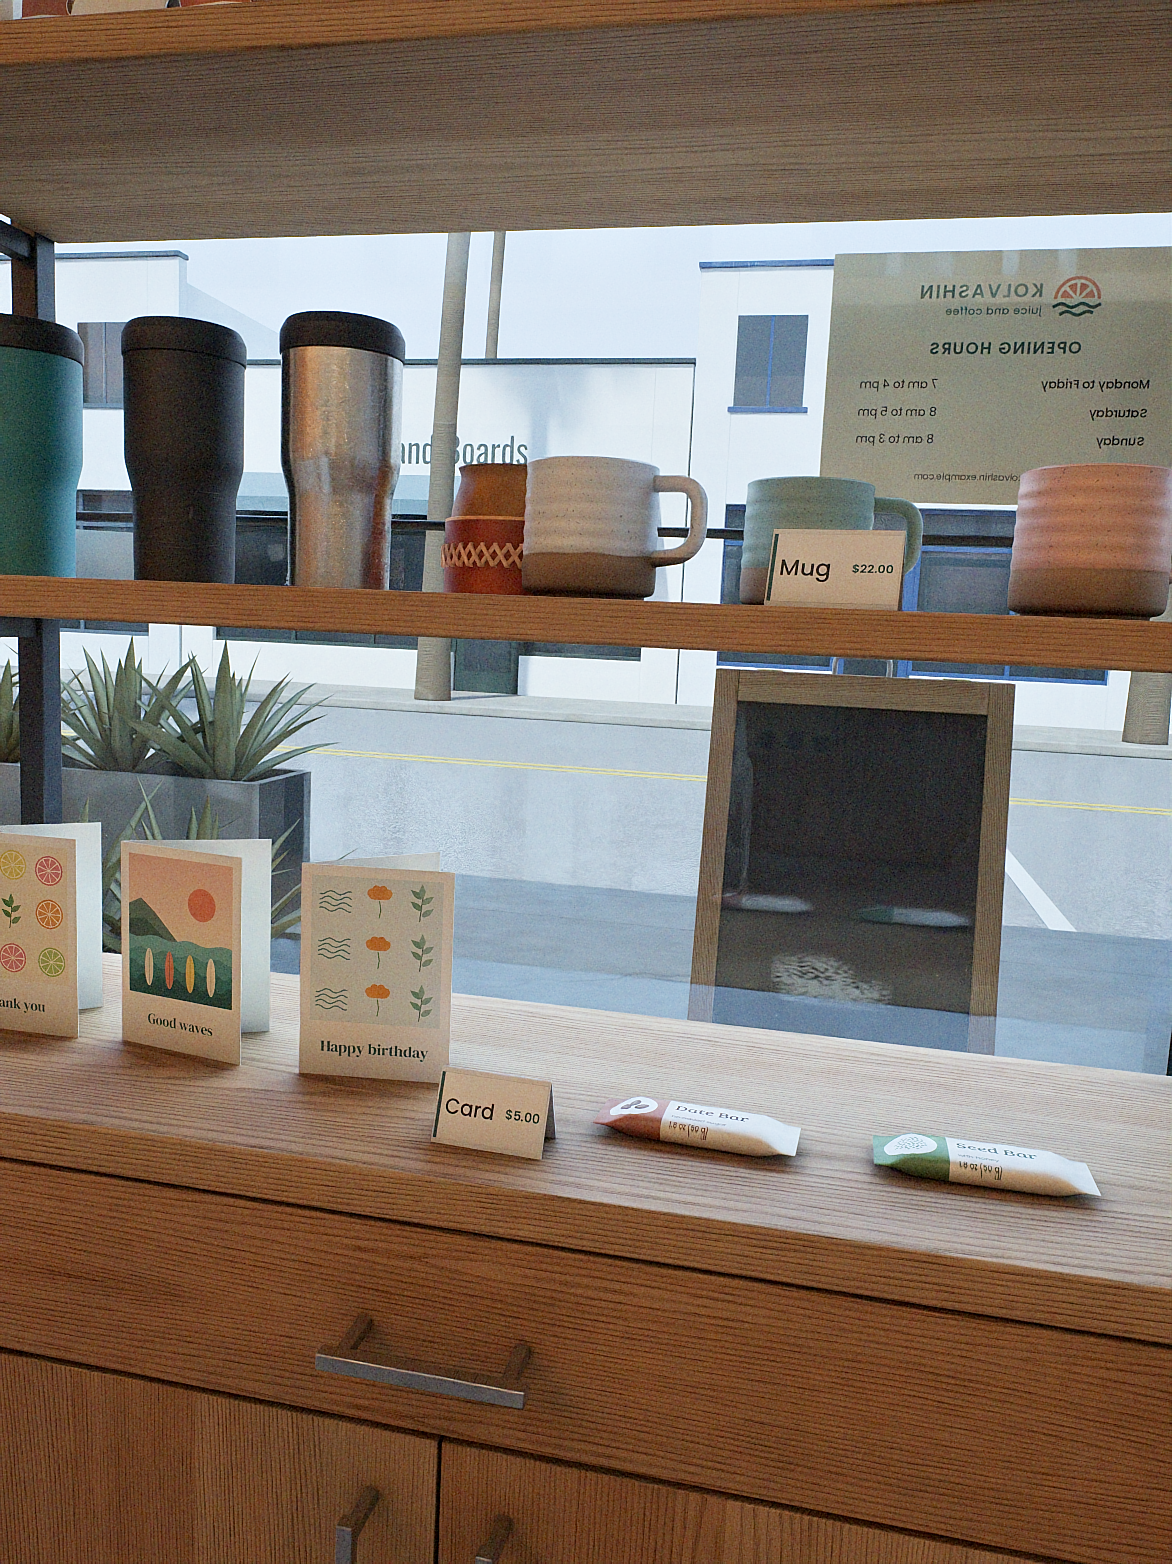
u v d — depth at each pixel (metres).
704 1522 0.639
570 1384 0.647
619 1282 0.633
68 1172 0.703
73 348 0.795
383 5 0.599
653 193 0.793
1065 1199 0.660
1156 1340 0.575
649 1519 0.646
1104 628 0.559
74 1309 0.714
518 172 0.767
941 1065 0.861
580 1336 0.642
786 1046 0.886
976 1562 0.608
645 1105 0.725
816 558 0.616
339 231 0.900
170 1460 0.712
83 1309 0.712
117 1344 0.710
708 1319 0.624
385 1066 0.786
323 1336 0.678
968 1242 0.607
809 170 0.742
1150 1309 0.573
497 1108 0.690
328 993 0.783
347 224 0.884
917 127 0.673
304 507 0.743
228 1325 0.691
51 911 0.828
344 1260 0.669
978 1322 0.593
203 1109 0.726
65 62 0.642
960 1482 0.605
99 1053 0.809
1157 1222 0.638
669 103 0.657
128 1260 0.701
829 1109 0.771
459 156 0.745
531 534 0.688
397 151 0.742
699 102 0.654
